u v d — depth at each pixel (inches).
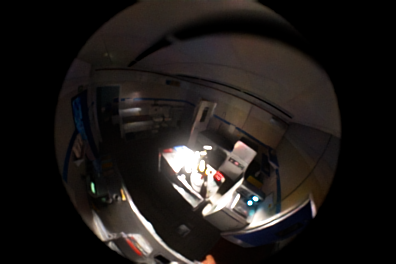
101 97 94.61
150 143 127.21
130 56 33.11
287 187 27.05
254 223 27.81
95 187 20.94
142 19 5.07
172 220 50.06
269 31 3.14
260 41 7.81
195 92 154.77
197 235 41.46
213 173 70.80
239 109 112.72
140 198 56.81
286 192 25.05
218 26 6.61
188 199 66.00
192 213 61.23
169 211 57.06
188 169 67.38
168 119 144.38
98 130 72.48
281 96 28.78
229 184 103.76
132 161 87.54
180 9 4.30
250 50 12.73
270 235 14.55
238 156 96.13
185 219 54.16
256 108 97.41
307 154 22.86
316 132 18.78
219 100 129.18
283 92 23.40
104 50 12.64
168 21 7.85
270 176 58.35
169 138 155.28
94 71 34.67
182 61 42.62
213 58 27.44
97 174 29.19
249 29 4.82
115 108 112.07
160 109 143.02
